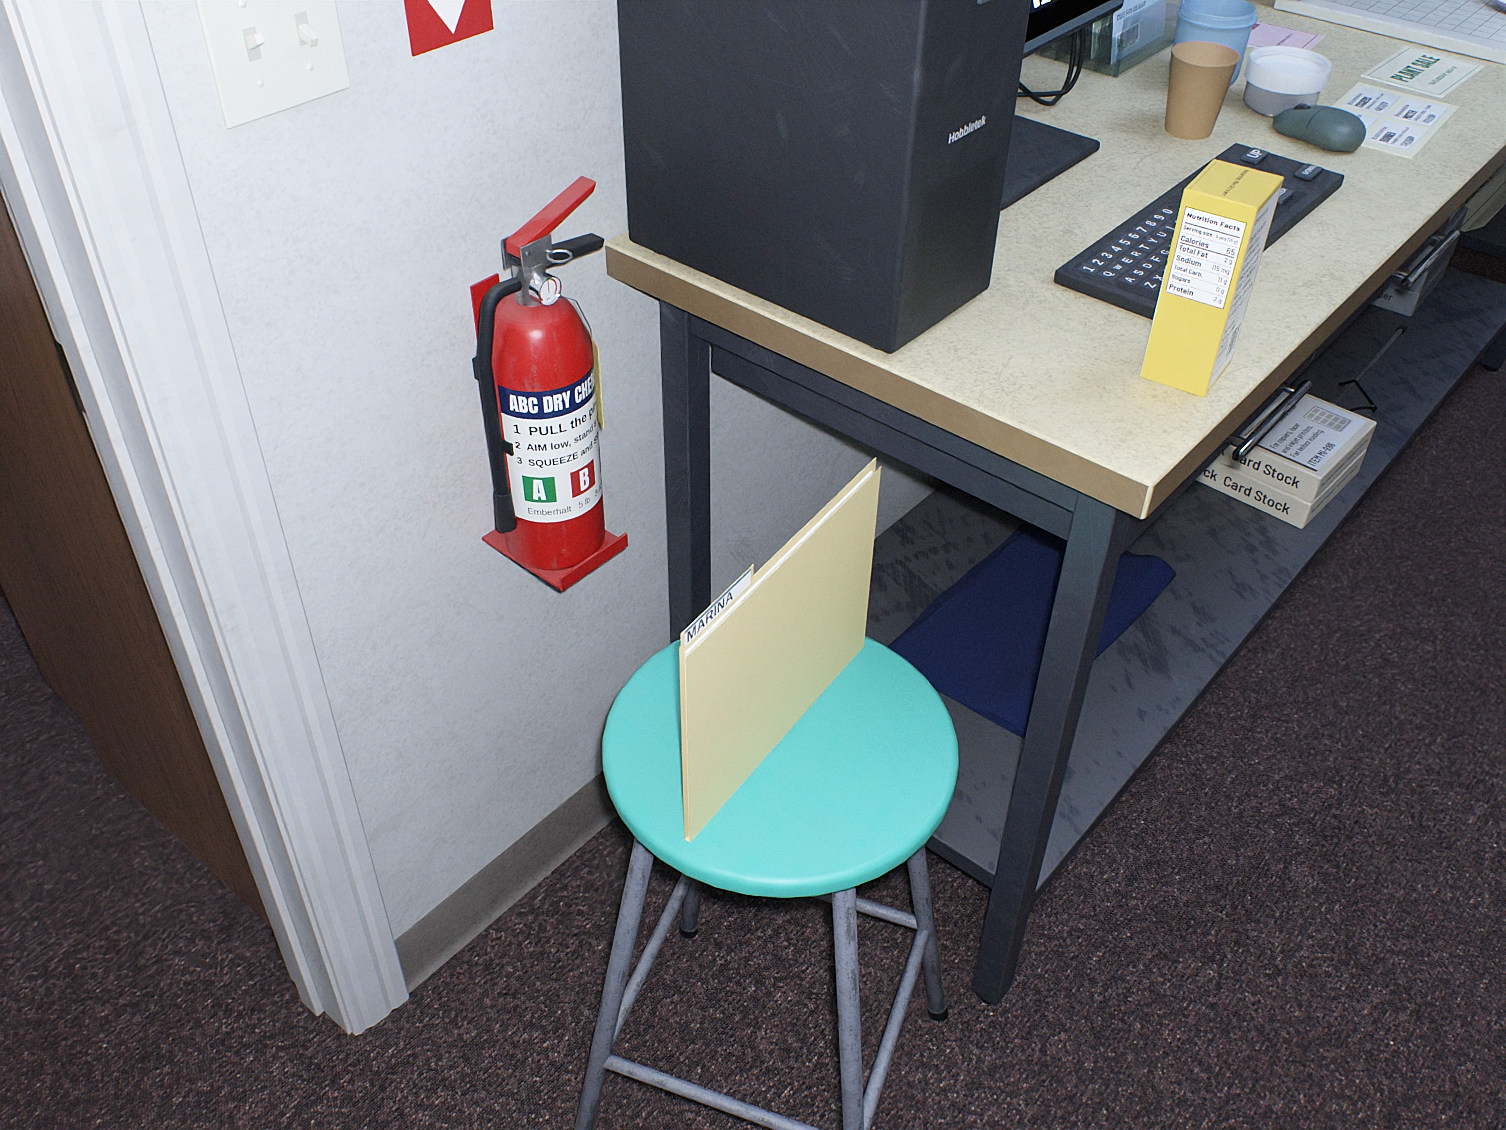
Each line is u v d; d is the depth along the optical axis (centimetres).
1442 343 264.2
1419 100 175.4
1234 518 221.3
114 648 163.6
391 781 155.4
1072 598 129.6
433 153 121.1
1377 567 243.3
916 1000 175.7
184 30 98.7
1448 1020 174.6
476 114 122.9
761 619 110.2
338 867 152.1
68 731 208.7
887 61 108.9
